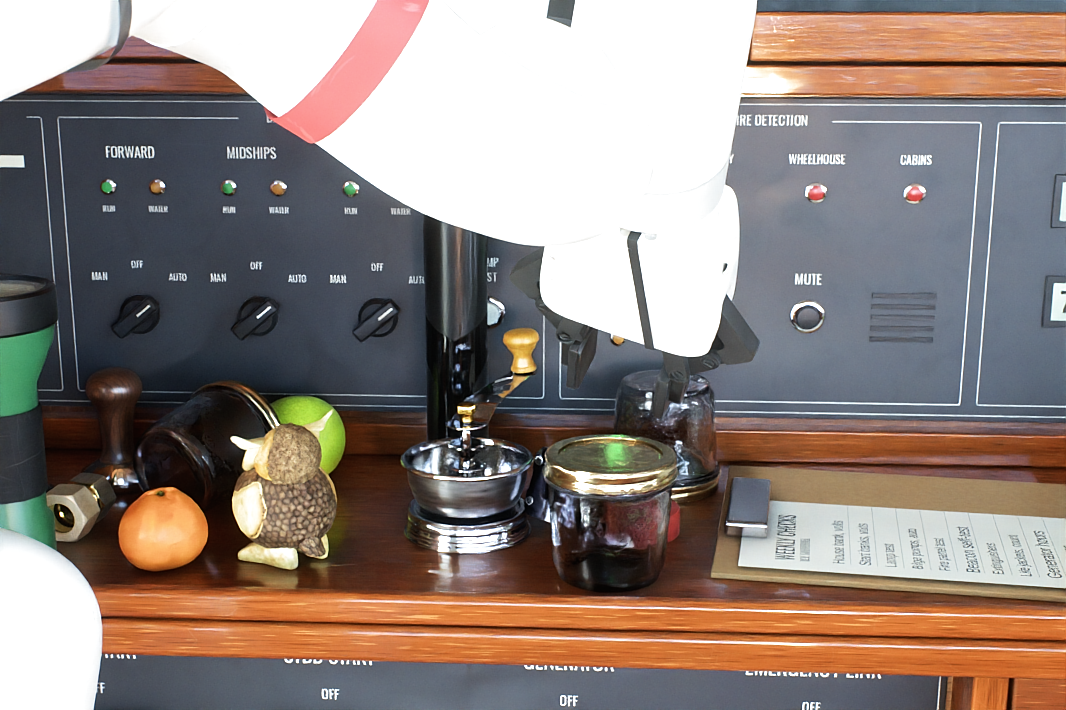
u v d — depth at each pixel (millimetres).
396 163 592
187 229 1265
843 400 1269
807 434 1262
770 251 1241
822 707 1036
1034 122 1202
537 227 641
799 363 1263
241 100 1235
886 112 1207
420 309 1270
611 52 686
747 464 1268
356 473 1247
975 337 1249
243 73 583
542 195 623
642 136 639
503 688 1046
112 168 1256
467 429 1089
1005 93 1151
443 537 1084
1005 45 1144
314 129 586
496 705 1050
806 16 1147
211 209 1259
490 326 1267
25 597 608
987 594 1008
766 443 1266
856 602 951
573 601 956
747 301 1252
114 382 1184
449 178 598
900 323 1249
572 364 910
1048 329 1243
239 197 1255
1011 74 1148
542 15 660
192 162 1250
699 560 1069
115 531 1123
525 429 1276
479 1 665
